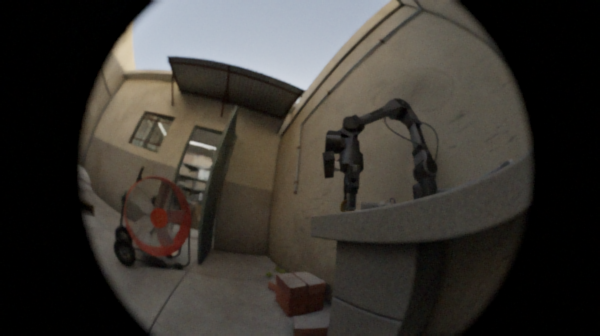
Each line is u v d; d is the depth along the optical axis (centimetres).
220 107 236.5
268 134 274.2
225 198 198.1
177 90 179.5
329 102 134.8
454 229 8.6
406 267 14.7
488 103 15.0
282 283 64.4
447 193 10.8
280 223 176.1
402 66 58.1
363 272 21.3
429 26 29.4
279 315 48.7
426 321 14.0
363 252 23.3
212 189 139.7
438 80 37.7
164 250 62.8
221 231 177.9
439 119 40.0
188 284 49.6
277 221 188.3
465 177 27.9
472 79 19.4
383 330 10.3
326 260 83.7
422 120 48.2
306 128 173.3
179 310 21.1
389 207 18.1
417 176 38.0
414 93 52.1
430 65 40.1
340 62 130.8
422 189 34.0
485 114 17.9
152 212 57.2
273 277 110.2
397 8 46.7
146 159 133.6
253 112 272.2
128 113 106.5
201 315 27.2
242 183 220.0
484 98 16.4
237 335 23.7
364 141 82.1
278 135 285.3
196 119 204.1
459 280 15.5
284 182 198.2
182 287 42.3
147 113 143.3
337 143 40.7
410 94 54.4
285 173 203.6
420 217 13.3
